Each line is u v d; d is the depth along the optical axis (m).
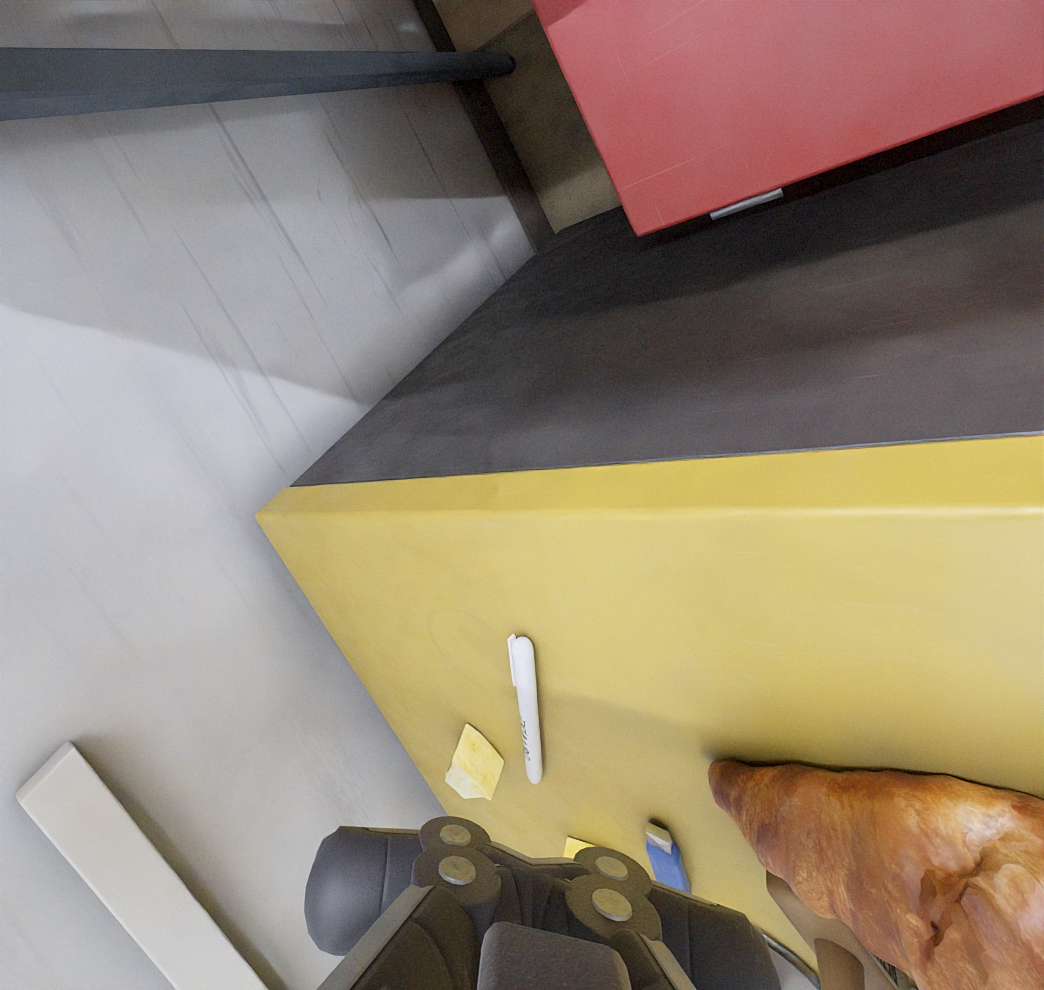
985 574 0.137
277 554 0.389
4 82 0.272
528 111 0.902
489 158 0.866
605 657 0.231
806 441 0.184
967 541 0.136
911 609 0.151
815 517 0.155
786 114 0.282
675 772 0.240
